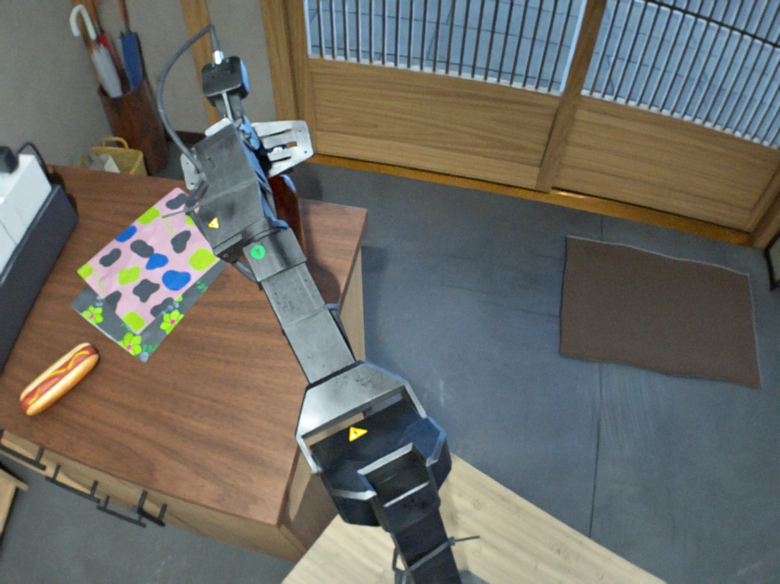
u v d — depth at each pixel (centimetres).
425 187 221.9
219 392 76.3
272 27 178.3
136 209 94.2
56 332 80.4
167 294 84.5
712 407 172.1
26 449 99.9
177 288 85.1
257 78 199.0
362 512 41.5
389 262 201.9
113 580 137.8
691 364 179.8
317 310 47.9
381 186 221.7
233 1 171.9
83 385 75.8
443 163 220.7
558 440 167.0
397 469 41.8
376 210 214.9
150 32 186.9
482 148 211.4
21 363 77.0
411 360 181.3
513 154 210.4
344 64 190.5
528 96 185.8
